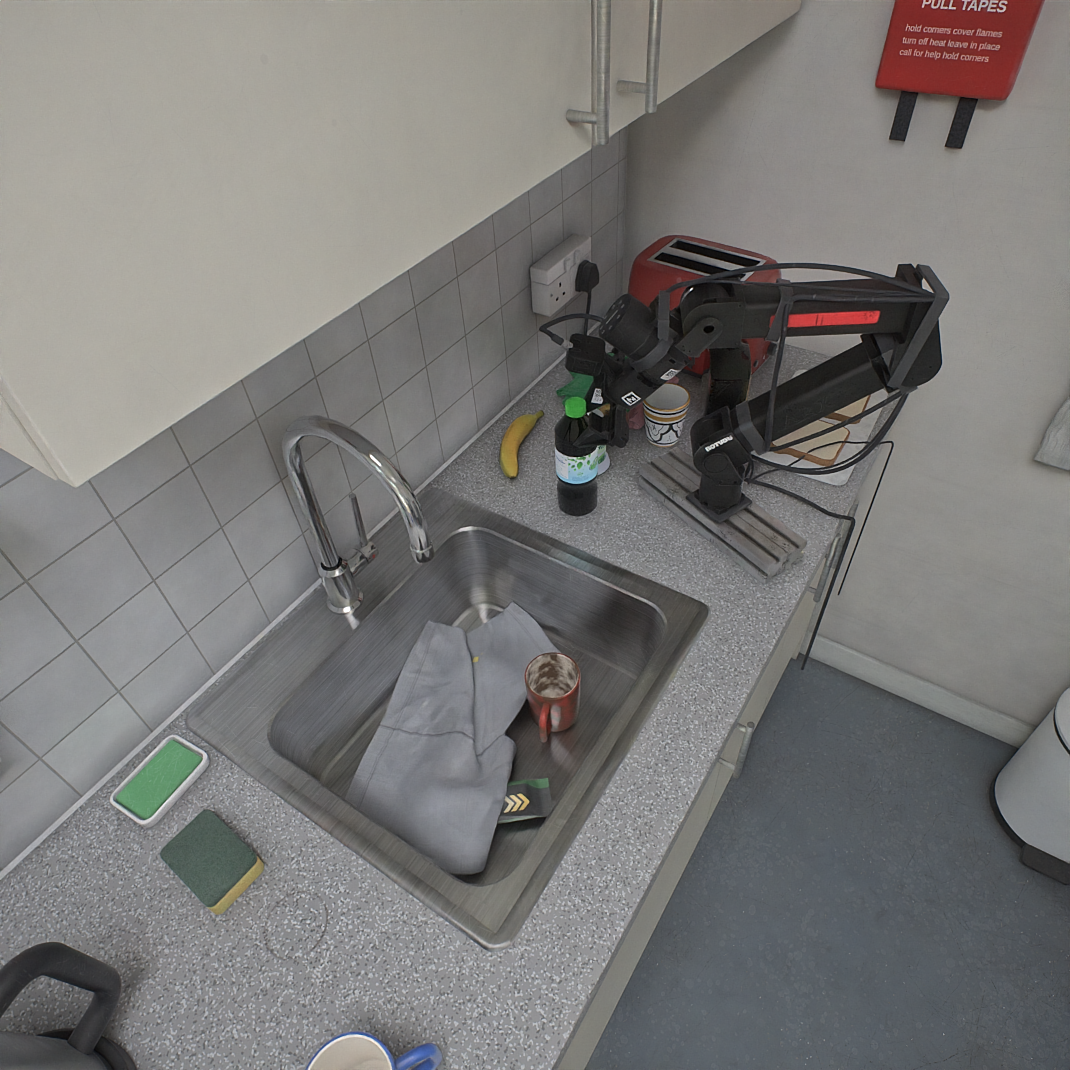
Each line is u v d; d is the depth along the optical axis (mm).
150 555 850
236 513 934
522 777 1062
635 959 1357
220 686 994
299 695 992
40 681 793
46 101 358
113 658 860
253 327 502
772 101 1243
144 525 829
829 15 1127
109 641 847
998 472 1425
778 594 1048
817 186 1286
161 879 826
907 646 1830
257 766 909
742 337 899
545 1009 717
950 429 1424
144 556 844
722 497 1081
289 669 1008
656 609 1044
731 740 1375
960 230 1207
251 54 433
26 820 842
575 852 818
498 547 1179
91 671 841
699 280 894
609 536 1146
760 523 1090
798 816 1739
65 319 400
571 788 867
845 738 1866
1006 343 1274
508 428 1302
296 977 750
